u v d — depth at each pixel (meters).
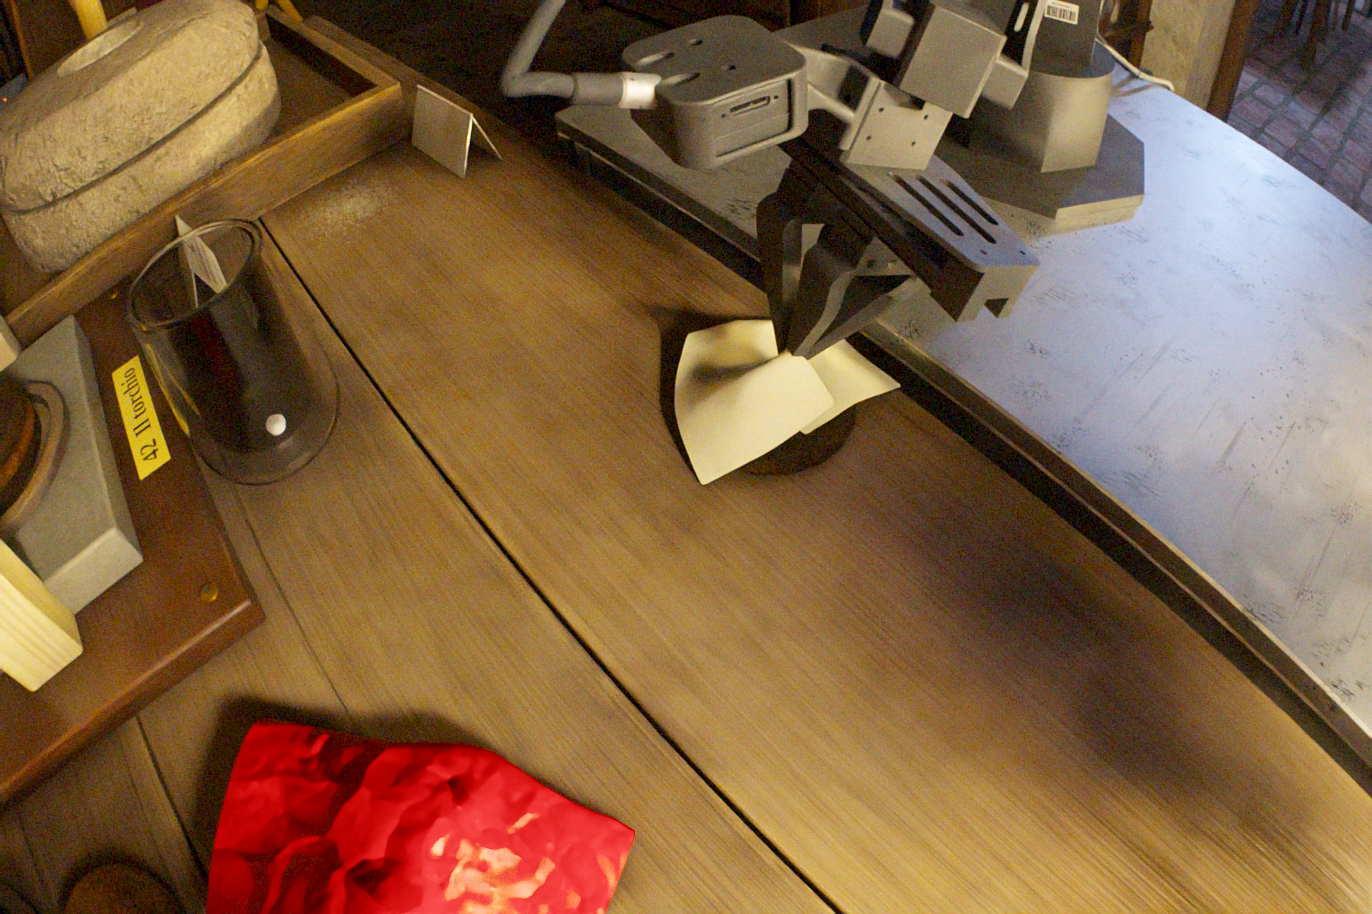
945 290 0.271
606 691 0.318
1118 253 0.456
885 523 0.361
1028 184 0.485
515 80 0.202
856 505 0.367
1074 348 0.405
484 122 0.597
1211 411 0.376
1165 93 0.610
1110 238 0.466
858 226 0.298
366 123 0.558
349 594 0.346
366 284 0.479
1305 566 0.315
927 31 0.235
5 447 0.308
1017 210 0.482
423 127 0.565
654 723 0.313
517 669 0.324
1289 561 0.318
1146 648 0.314
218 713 0.308
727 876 0.270
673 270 0.470
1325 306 0.431
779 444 0.378
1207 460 0.357
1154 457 0.360
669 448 0.391
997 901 0.255
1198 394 0.384
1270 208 0.500
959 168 0.495
